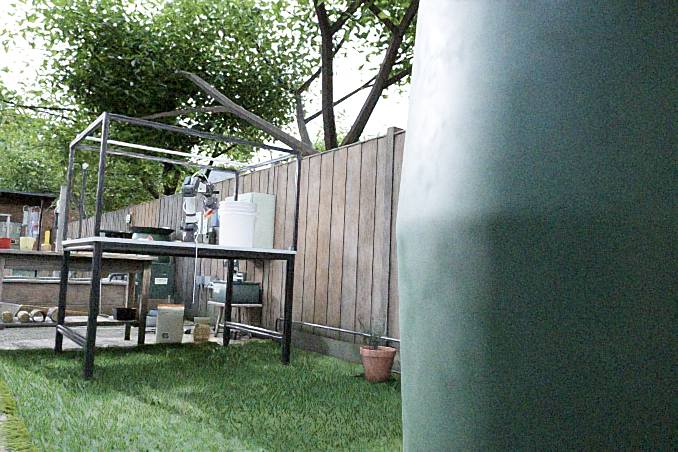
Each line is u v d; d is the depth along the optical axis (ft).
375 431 7.968
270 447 6.986
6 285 18.373
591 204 1.802
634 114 1.801
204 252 12.161
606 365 1.770
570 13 1.936
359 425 8.071
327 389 10.731
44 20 32.568
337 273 14.996
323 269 15.568
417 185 2.383
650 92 1.801
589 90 1.864
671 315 1.723
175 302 25.243
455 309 2.111
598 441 1.772
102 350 14.265
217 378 11.357
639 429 1.735
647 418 1.730
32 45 32.021
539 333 1.869
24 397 9.090
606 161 1.806
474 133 2.104
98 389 9.809
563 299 1.832
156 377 10.937
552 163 1.882
